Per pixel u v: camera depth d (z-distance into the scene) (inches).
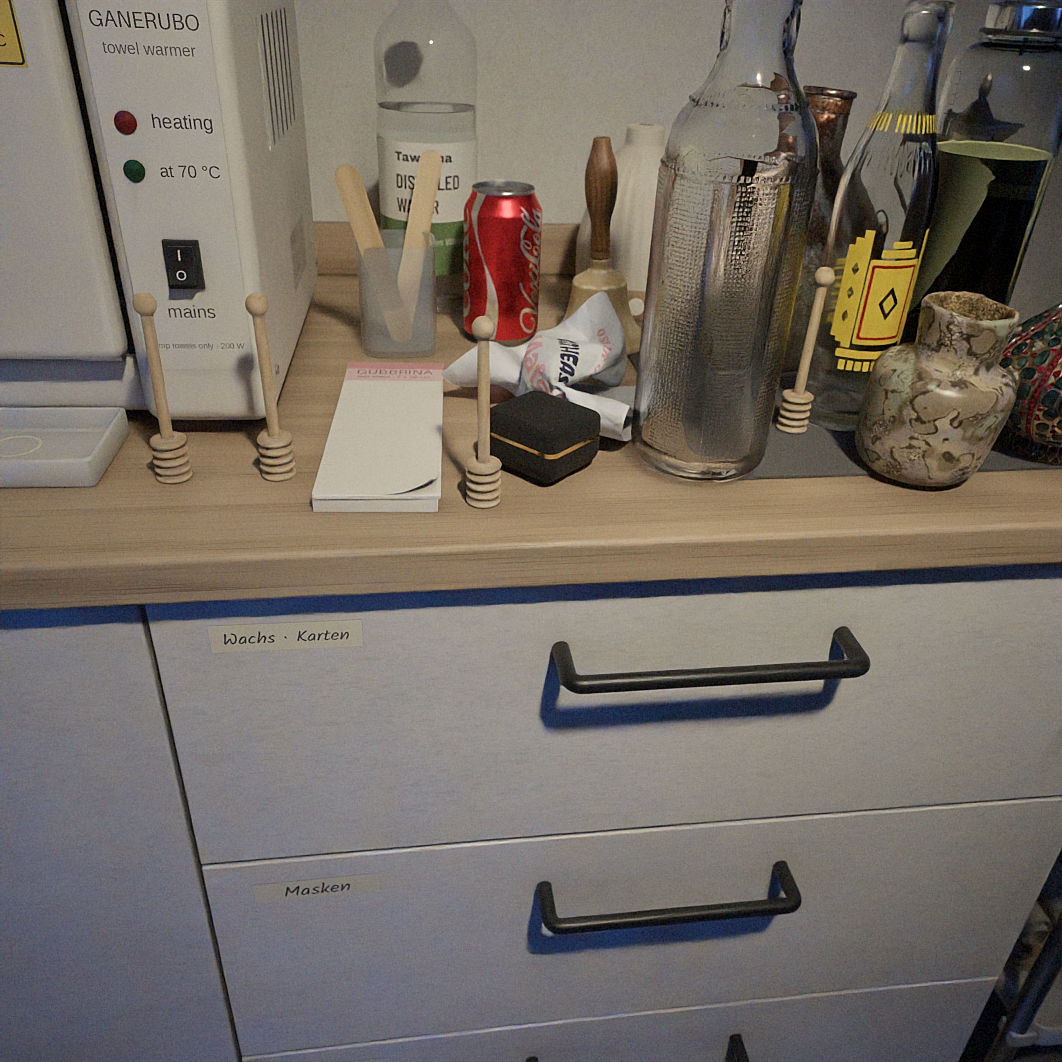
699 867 26.85
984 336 20.27
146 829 23.15
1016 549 21.39
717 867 26.96
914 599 22.57
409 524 20.07
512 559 19.68
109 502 20.40
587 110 34.56
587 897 26.89
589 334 25.12
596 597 21.25
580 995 29.38
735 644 22.56
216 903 24.90
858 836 27.07
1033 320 22.98
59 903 24.09
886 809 26.73
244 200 20.36
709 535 20.17
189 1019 27.33
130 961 25.64
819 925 29.12
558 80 33.90
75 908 24.26
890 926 29.64
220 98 19.16
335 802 23.55
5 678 20.25
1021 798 27.32
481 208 27.61
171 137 19.40
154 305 19.35
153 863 23.80
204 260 20.75
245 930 25.63
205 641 20.44
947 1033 33.55
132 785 22.34
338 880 25.06
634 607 21.55
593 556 19.92
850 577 21.94
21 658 20.03
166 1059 28.17
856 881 28.18
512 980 28.49
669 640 22.22
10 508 20.03
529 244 28.21
